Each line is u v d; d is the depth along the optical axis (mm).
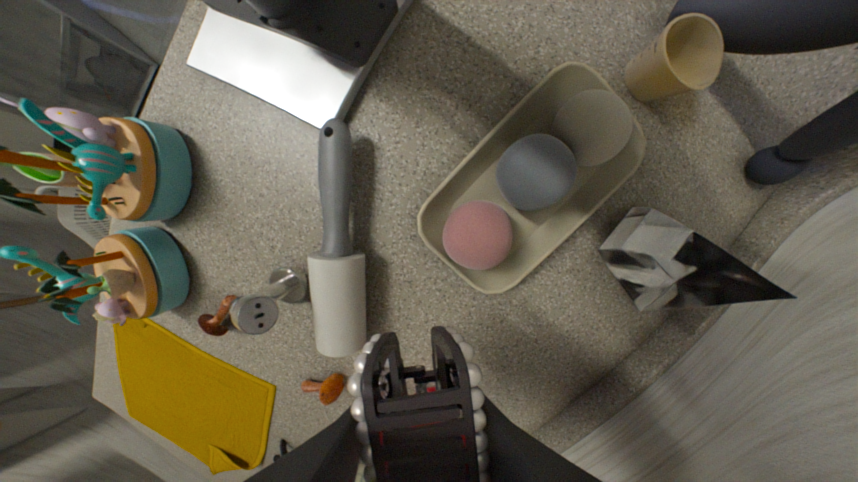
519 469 66
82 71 716
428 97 191
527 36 173
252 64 170
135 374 304
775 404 128
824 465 106
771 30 112
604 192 192
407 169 209
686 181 201
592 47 172
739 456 128
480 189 207
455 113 194
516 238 219
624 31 165
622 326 248
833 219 156
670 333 230
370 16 152
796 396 123
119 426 645
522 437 77
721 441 142
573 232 220
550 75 164
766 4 109
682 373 206
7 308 669
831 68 162
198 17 165
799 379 126
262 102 193
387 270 236
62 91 716
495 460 84
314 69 172
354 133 201
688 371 202
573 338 253
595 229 219
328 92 178
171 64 177
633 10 157
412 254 231
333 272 185
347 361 270
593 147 151
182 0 798
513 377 270
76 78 717
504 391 276
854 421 108
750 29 116
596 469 214
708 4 122
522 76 183
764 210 195
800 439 114
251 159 208
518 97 189
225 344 271
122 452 607
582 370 265
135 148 152
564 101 184
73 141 120
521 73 183
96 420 616
